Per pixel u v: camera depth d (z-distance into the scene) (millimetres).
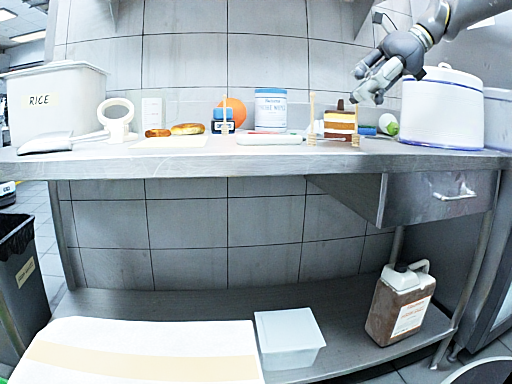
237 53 1058
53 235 2183
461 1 395
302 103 1095
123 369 324
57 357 320
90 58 1003
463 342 746
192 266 1208
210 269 1218
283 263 1247
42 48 7139
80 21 965
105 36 992
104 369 318
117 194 1118
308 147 605
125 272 1186
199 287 1231
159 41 1020
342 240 1257
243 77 1078
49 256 1831
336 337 872
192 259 1201
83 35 979
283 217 1204
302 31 1061
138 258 1178
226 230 1190
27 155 544
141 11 987
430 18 463
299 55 1080
